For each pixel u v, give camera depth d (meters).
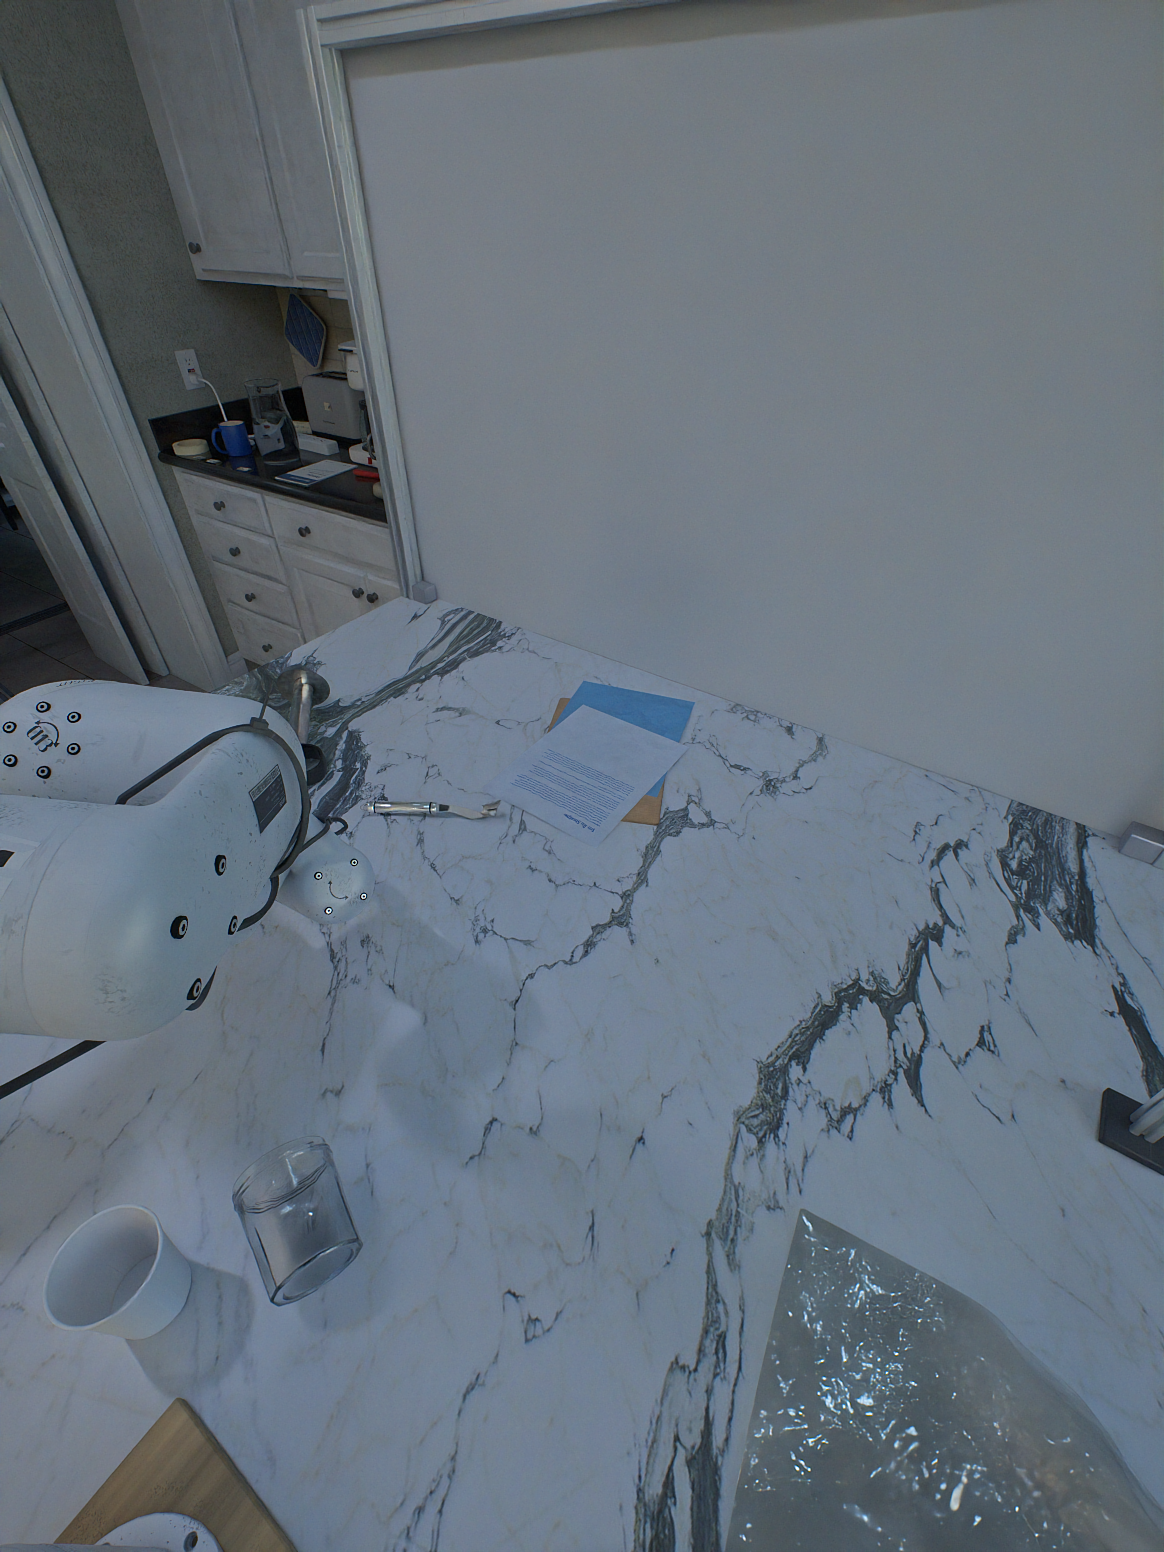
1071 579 0.839
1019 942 0.834
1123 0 0.591
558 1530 0.465
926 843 0.962
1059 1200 0.619
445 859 0.938
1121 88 0.616
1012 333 0.748
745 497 1.017
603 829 0.979
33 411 2.256
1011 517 0.840
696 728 1.171
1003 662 0.935
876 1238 0.596
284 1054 0.724
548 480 1.203
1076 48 0.619
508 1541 0.461
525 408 1.151
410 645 1.389
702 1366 0.531
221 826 0.268
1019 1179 0.632
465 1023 0.751
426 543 1.473
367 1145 0.655
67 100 1.815
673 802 1.027
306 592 2.307
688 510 1.081
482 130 0.950
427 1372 0.528
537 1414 0.510
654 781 1.057
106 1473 0.486
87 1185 0.628
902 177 0.731
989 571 0.885
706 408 0.980
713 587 1.129
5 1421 0.507
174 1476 0.473
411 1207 0.614
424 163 1.023
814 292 0.831
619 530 1.174
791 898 0.886
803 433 0.924
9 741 0.307
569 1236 0.597
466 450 1.272
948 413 0.819
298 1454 0.493
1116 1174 0.635
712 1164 0.642
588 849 0.953
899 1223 0.605
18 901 0.213
